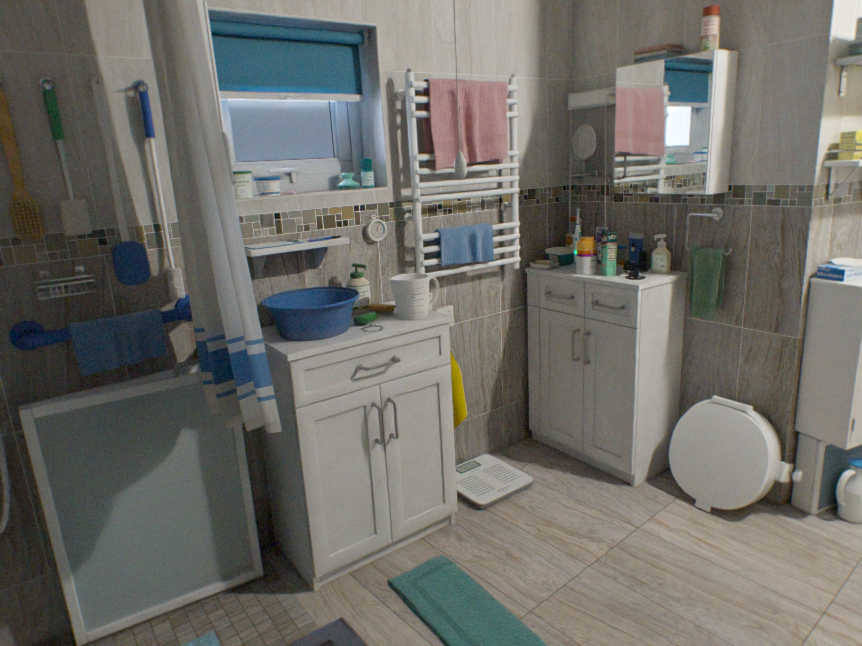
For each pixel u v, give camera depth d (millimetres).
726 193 2220
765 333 2203
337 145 2271
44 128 1580
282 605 1899
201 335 1638
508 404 2821
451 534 2214
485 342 2661
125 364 1707
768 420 2247
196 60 1339
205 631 1807
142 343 1730
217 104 1396
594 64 2571
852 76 1943
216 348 1546
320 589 1962
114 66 1648
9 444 1658
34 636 1783
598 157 2646
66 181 1606
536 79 2566
